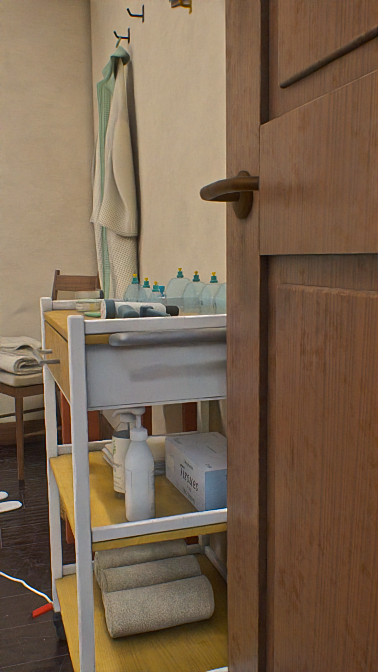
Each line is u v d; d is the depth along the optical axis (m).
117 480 1.190
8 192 2.986
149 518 1.085
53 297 3.017
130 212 2.232
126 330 0.986
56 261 3.095
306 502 0.722
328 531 0.678
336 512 0.660
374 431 0.587
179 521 1.054
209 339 0.956
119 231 2.274
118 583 1.325
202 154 1.617
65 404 1.966
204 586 1.295
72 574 1.509
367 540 0.607
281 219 0.733
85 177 3.091
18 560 1.917
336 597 0.669
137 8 2.164
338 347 0.640
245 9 0.798
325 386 0.668
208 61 1.542
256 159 0.790
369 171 0.564
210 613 1.284
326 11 0.629
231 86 0.854
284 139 0.716
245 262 0.839
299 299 0.713
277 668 0.822
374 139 0.555
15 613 1.631
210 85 1.538
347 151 0.596
